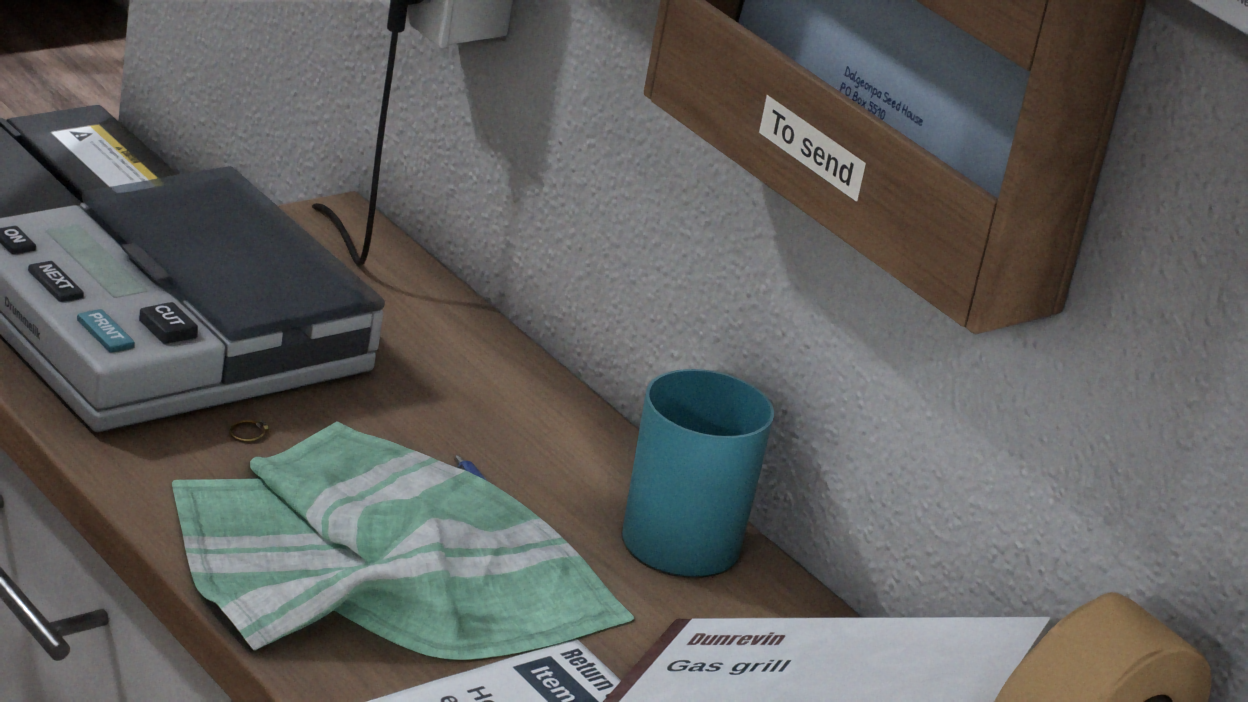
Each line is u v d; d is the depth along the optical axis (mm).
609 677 1636
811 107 1584
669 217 1799
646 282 1829
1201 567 1513
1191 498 1509
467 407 1849
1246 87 1432
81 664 1784
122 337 1755
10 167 2202
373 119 2034
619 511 1778
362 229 2019
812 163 1591
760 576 1743
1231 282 1462
